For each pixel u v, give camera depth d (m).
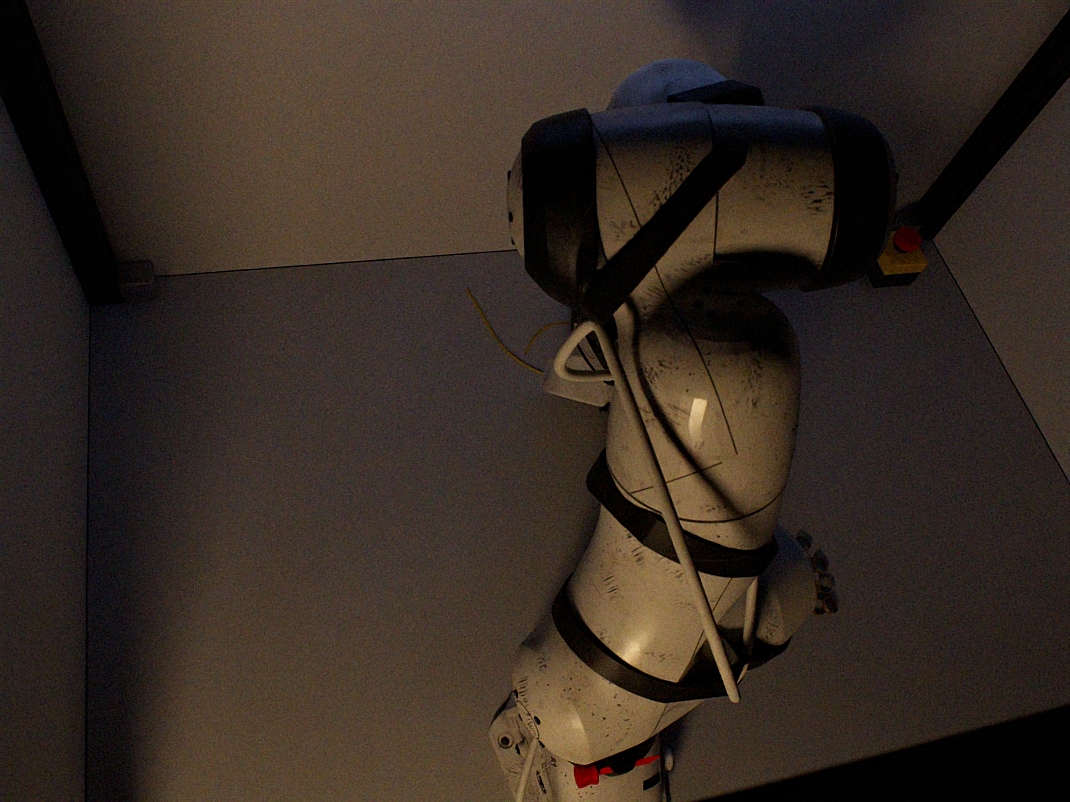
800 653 1.017
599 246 0.460
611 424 0.503
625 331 0.481
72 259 1.020
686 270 0.464
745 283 0.463
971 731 0.211
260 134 0.974
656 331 0.453
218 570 0.957
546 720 0.584
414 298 1.187
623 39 0.972
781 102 1.115
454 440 1.086
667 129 0.459
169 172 0.992
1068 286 1.174
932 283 1.363
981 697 1.025
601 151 0.459
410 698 0.921
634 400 0.447
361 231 1.152
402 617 0.964
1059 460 1.220
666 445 0.462
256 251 1.140
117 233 1.056
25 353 0.805
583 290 0.466
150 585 0.937
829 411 1.203
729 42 1.009
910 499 1.151
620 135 0.461
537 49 0.958
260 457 1.033
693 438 0.452
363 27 0.885
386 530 1.012
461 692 0.933
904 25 1.045
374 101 0.970
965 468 1.191
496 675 0.948
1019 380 1.273
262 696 0.898
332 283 1.178
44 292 0.893
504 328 1.186
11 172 0.822
